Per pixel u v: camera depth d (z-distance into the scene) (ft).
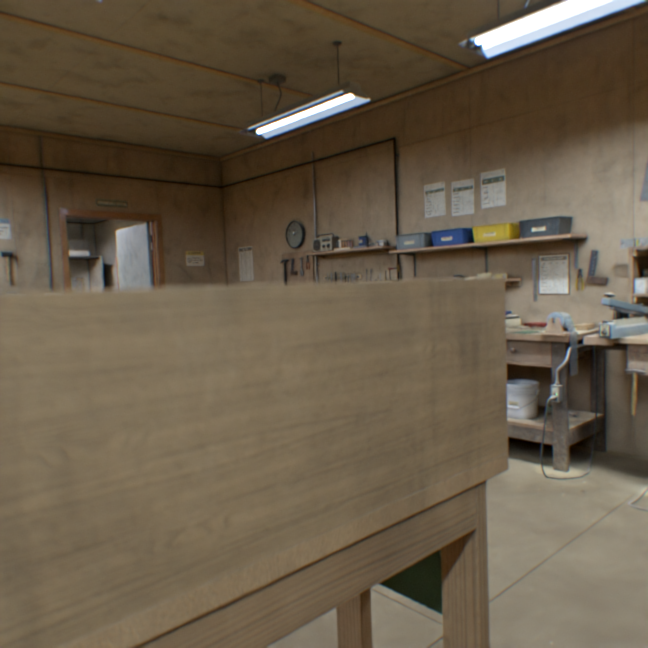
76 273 32.611
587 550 8.295
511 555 8.227
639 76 11.962
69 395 1.892
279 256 21.324
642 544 8.419
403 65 14.461
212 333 2.257
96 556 1.964
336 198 18.868
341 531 2.770
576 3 8.912
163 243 22.064
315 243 19.042
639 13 11.793
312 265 19.924
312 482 2.635
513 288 14.408
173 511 2.158
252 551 2.412
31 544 1.823
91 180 20.162
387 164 17.156
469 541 3.664
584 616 6.691
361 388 2.844
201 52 13.214
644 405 12.341
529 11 9.446
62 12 11.126
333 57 13.787
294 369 2.547
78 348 1.908
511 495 10.507
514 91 14.019
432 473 3.258
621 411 12.699
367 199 17.853
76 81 14.720
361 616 4.471
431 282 3.214
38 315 1.822
